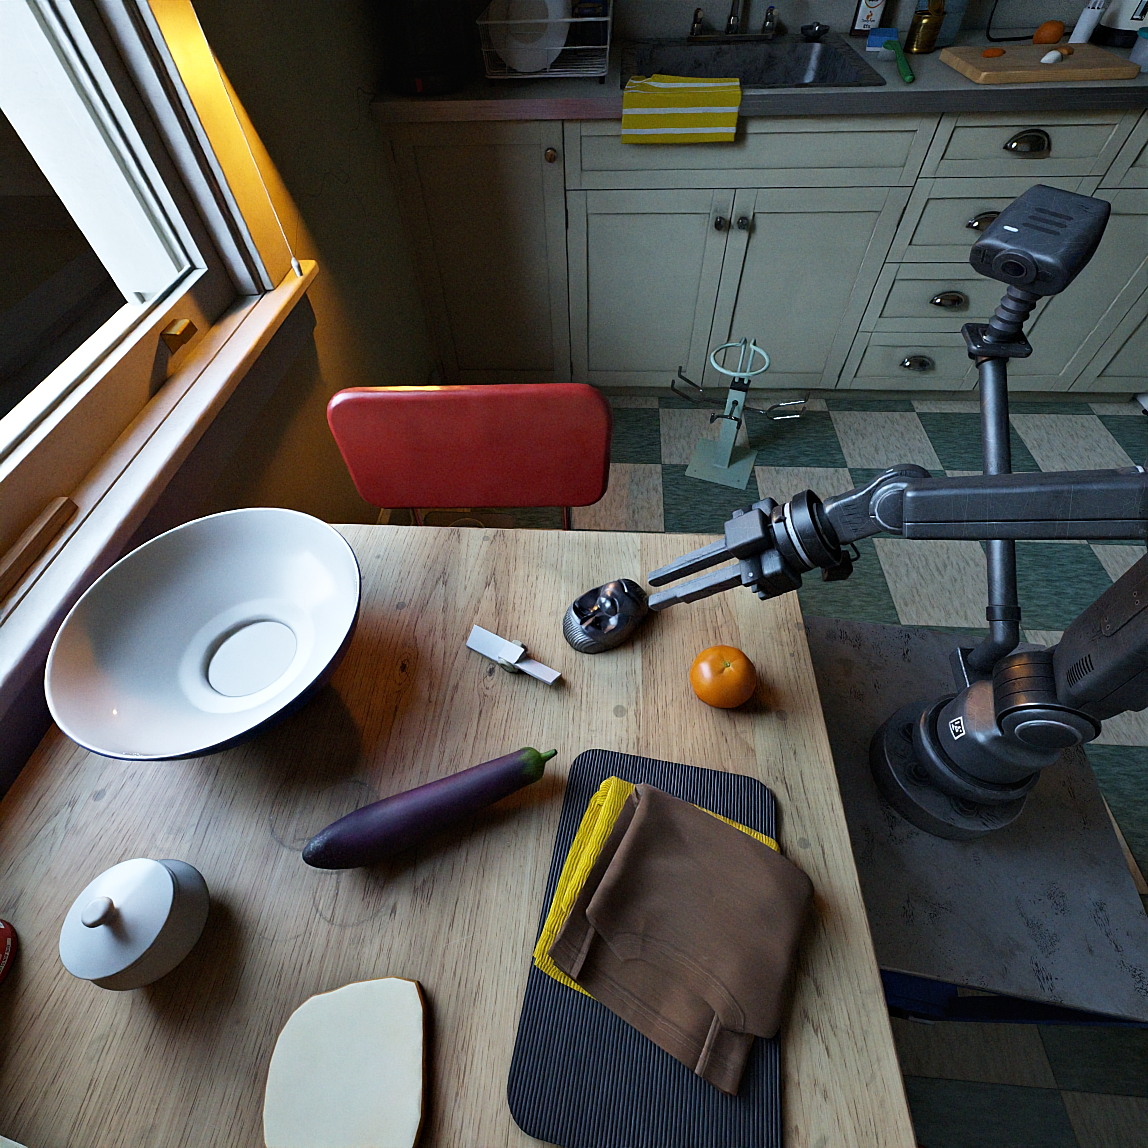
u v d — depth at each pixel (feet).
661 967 1.441
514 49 4.492
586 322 6.017
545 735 1.862
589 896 1.507
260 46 3.198
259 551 2.169
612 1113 1.296
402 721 1.908
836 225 5.156
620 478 6.142
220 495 2.996
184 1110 1.334
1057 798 2.140
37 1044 1.417
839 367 6.230
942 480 1.321
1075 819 2.094
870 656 2.529
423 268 5.685
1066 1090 3.096
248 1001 1.456
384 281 5.015
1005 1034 3.246
